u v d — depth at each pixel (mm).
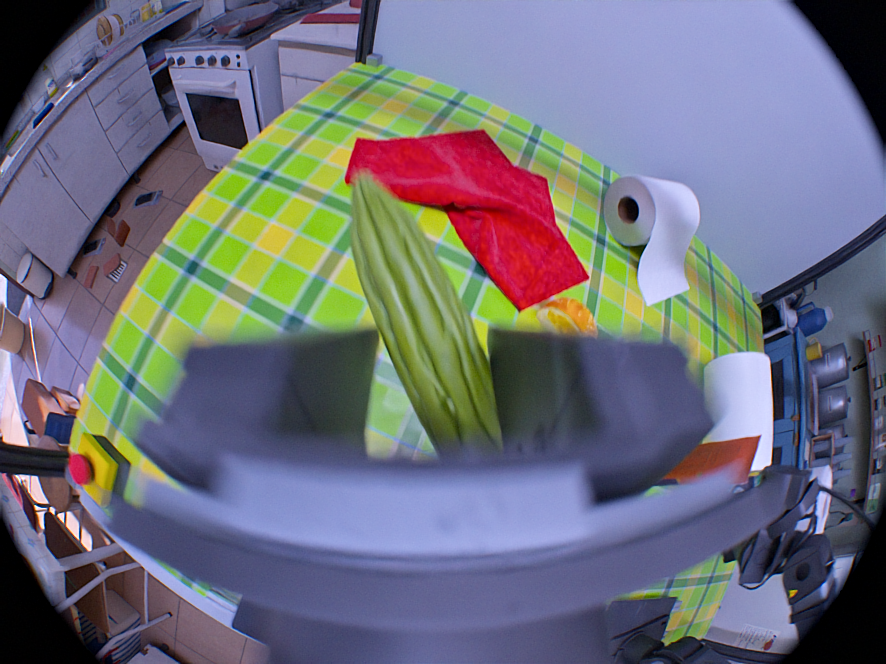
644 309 518
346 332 87
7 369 576
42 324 799
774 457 830
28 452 122
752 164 410
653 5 266
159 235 1170
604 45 394
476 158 527
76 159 638
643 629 288
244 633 208
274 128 471
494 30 455
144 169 1246
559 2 350
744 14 154
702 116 407
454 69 571
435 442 133
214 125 1103
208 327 348
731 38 222
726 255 649
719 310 595
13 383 590
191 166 1324
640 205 473
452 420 125
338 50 663
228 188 414
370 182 134
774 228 483
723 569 383
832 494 108
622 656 253
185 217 382
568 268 495
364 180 134
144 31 536
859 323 525
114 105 700
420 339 122
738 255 622
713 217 587
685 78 362
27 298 767
